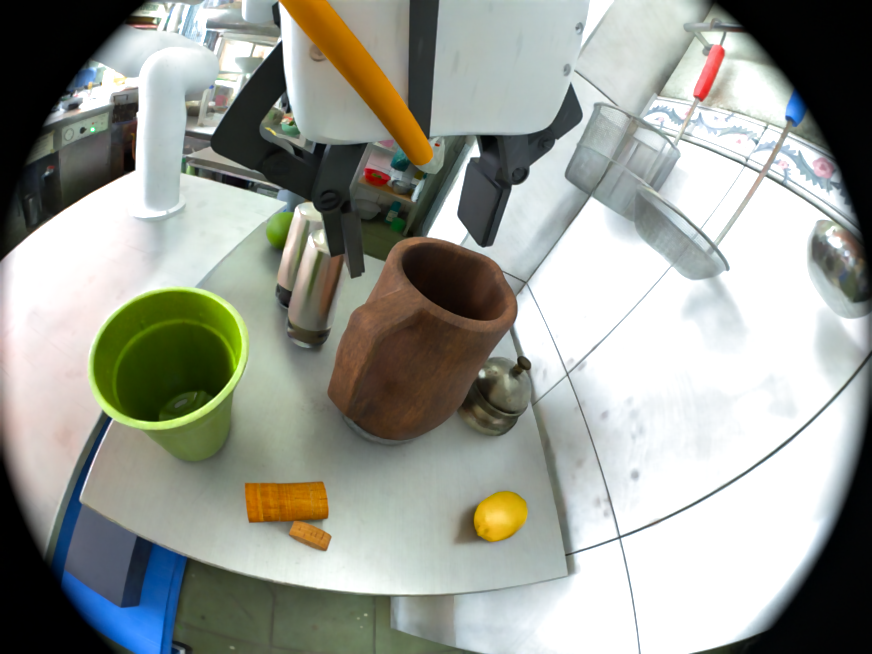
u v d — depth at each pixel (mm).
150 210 359
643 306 326
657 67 272
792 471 108
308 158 91
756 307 179
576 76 320
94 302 230
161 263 328
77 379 173
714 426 201
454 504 280
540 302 547
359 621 620
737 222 203
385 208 2523
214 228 431
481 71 65
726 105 188
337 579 186
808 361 117
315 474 242
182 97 263
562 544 289
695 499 192
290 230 294
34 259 176
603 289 403
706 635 100
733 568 120
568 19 51
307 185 94
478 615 387
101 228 293
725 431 187
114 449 152
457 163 1968
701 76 190
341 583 185
